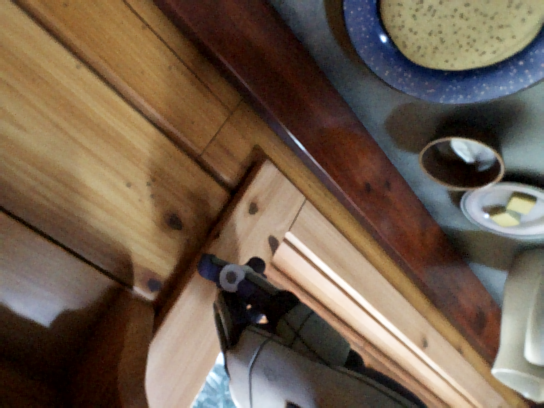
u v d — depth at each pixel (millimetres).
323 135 405
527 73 288
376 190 458
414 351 522
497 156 340
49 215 254
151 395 270
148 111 305
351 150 433
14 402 166
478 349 634
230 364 195
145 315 233
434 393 688
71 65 269
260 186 345
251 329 195
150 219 299
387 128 439
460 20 285
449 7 282
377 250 484
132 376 189
